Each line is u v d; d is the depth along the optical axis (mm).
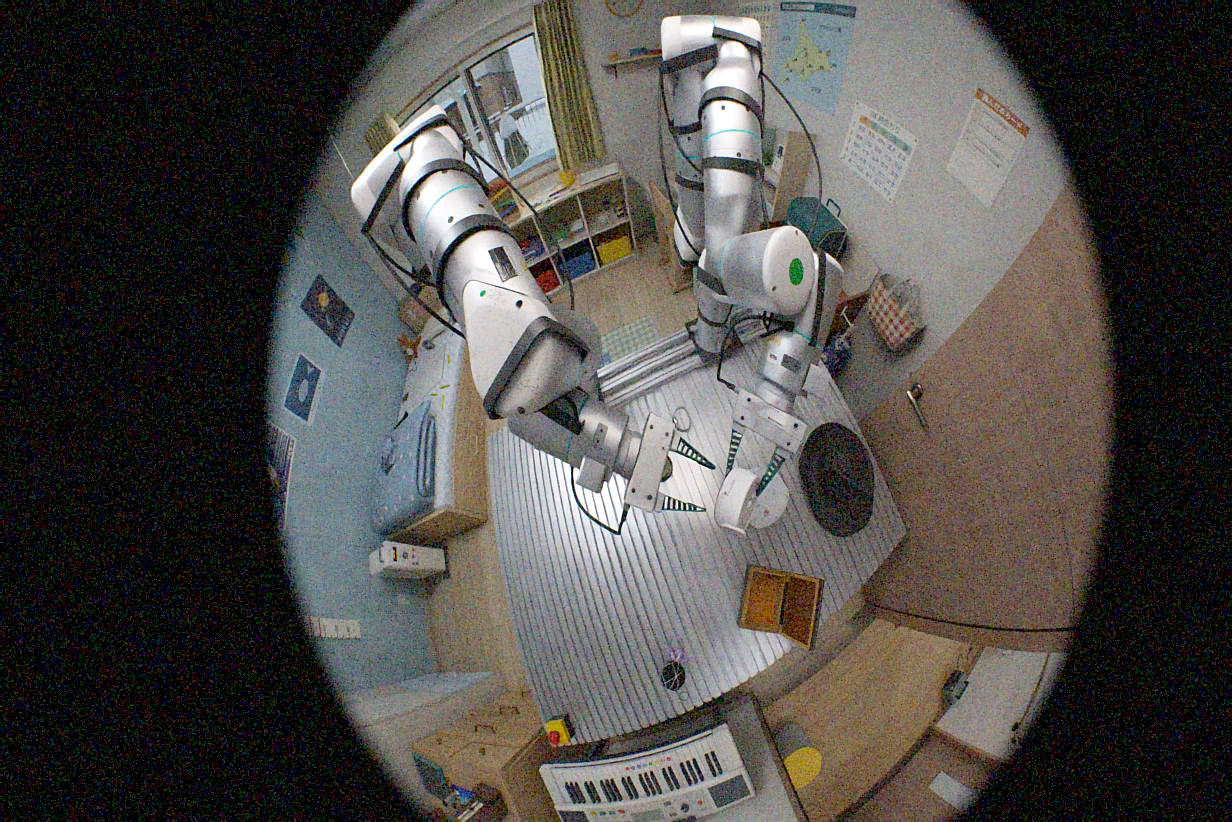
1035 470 242
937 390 559
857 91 565
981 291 456
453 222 148
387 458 867
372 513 761
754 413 380
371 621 509
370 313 1005
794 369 335
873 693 918
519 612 600
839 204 963
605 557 687
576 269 2120
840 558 660
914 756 590
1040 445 226
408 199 123
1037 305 190
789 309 291
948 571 571
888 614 1003
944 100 287
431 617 1045
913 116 425
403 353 1444
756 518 634
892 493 857
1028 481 264
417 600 990
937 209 517
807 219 911
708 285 394
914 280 671
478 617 1126
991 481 393
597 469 313
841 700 942
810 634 461
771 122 1106
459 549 1297
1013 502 313
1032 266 177
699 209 493
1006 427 333
